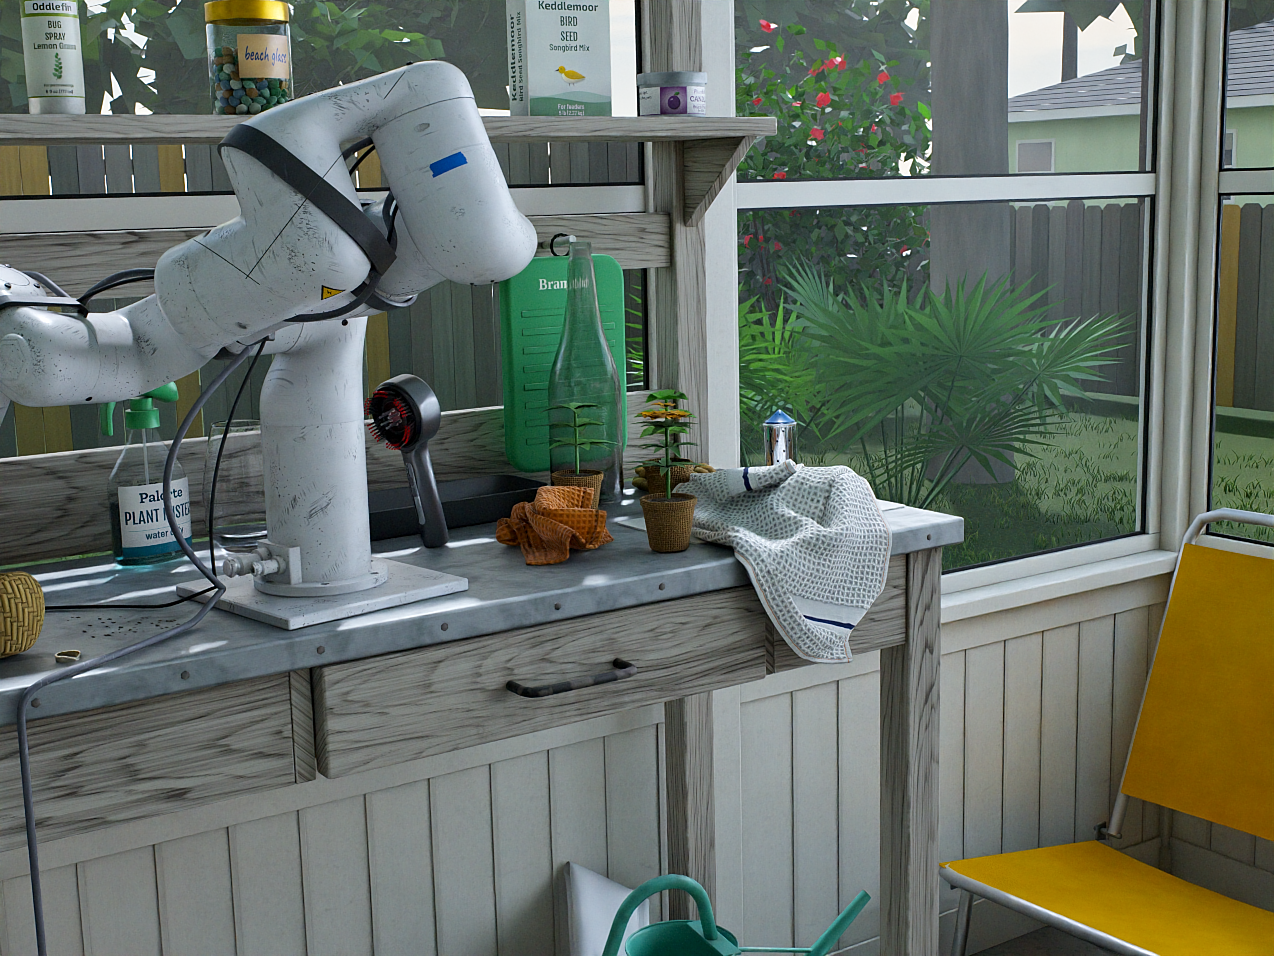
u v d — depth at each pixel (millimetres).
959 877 2482
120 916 1930
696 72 1984
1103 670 2866
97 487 1769
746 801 2448
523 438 1999
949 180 2548
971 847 2736
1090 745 2873
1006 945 2794
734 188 2311
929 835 1915
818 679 2488
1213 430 2868
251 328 1257
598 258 2027
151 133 1593
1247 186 2752
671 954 2039
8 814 1322
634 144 10701
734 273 2330
